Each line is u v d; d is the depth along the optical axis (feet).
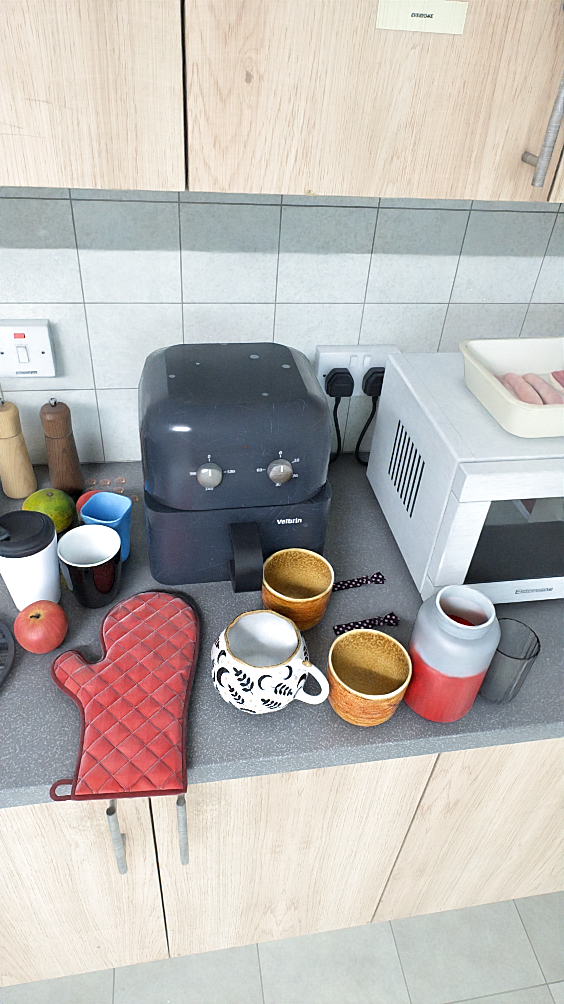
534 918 4.734
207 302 3.362
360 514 3.639
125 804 2.723
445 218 3.294
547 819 3.596
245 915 3.742
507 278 3.560
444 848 3.610
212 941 3.918
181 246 3.164
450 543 2.765
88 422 3.685
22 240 3.026
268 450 2.613
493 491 2.614
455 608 2.607
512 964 4.495
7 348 3.222
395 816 3.242
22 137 1.937
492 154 2.193
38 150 1.965
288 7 1.848
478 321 3.697
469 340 3.107
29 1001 4.157
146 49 1.854
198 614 2.976
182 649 2.703
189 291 3.310
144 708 2.469
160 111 1.955
